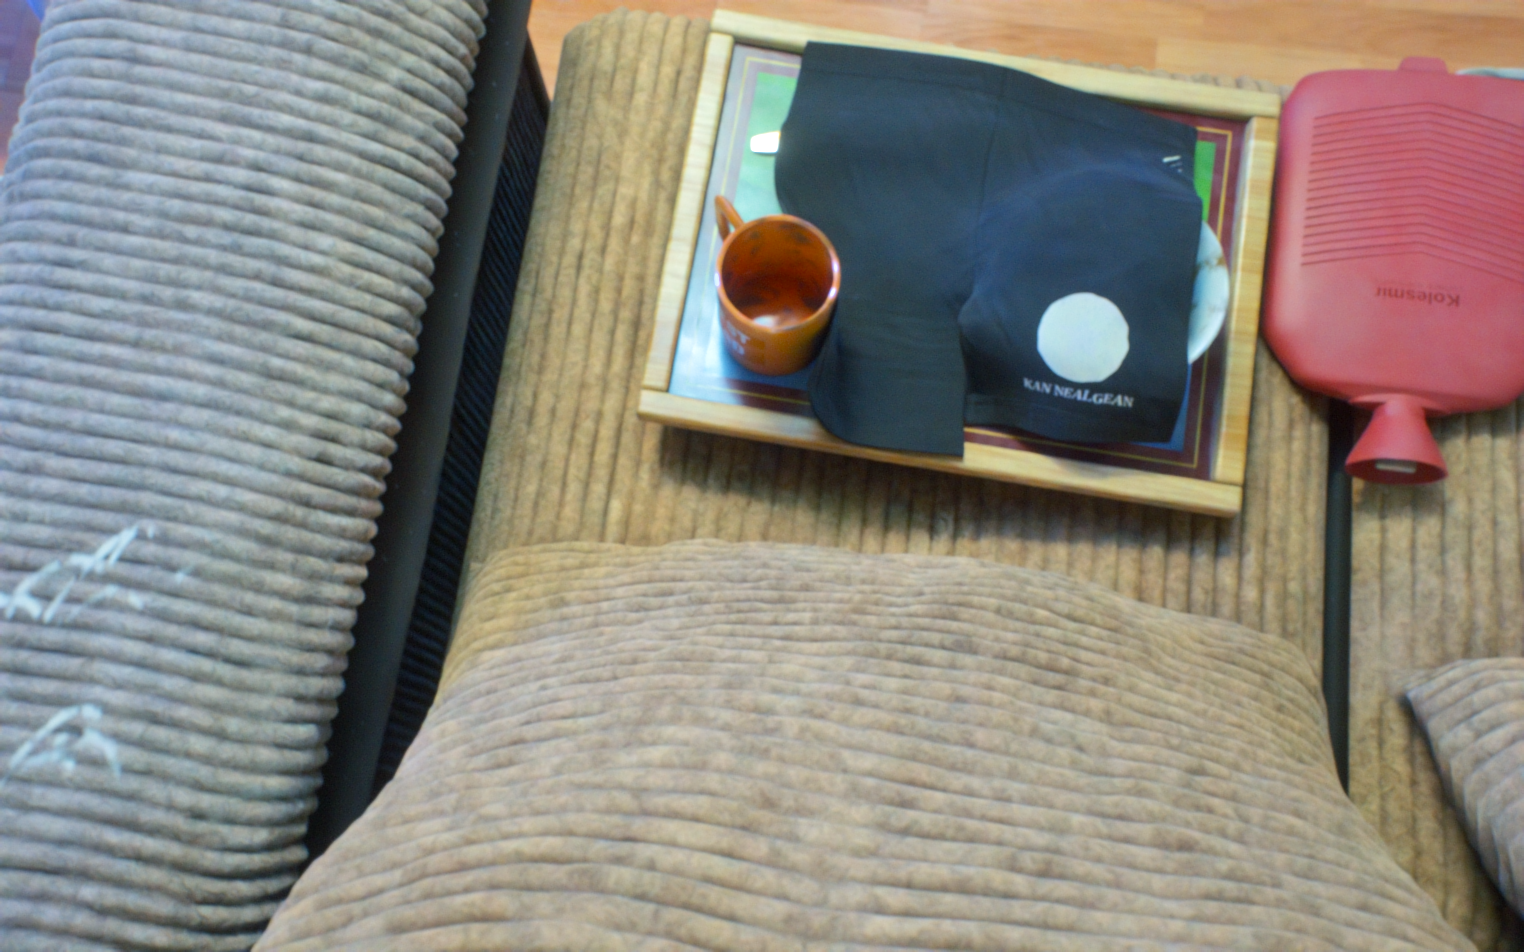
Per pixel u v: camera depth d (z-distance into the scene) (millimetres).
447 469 1039
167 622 713
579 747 638
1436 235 964
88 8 813
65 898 674
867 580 769
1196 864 588
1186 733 690
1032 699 683
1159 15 1570
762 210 956
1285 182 1000
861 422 909
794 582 770
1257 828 622
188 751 700
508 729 671
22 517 725
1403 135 992
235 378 745
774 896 554
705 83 967
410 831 595
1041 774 628
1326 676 979
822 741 639
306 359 759
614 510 943
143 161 781
